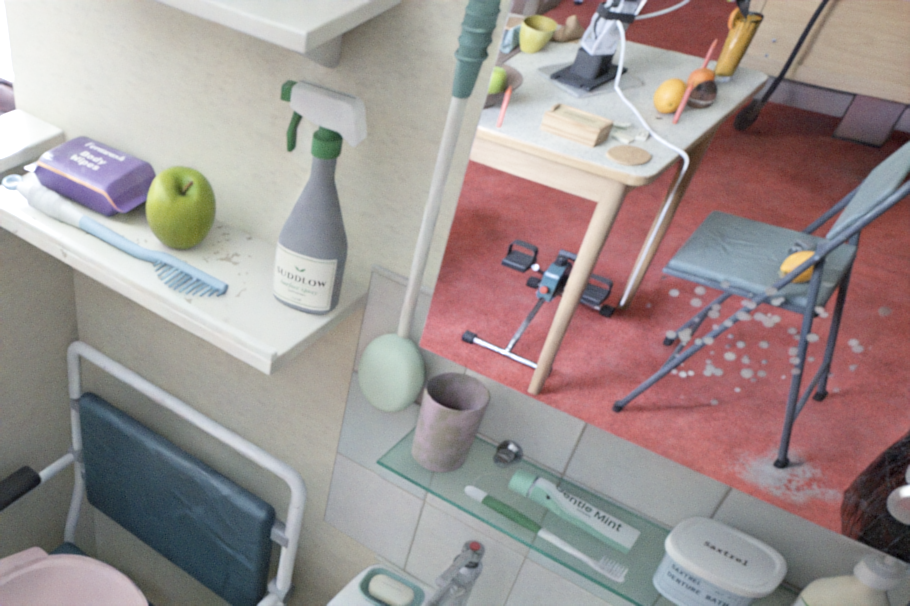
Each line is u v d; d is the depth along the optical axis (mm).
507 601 1273
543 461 1105
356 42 995
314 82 1054
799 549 959
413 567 1367
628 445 1019
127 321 1544
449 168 956
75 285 1593
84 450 1647
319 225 1039
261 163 1166
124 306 1527
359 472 1335
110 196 1238
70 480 1887
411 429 1220
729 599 922
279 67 1076
